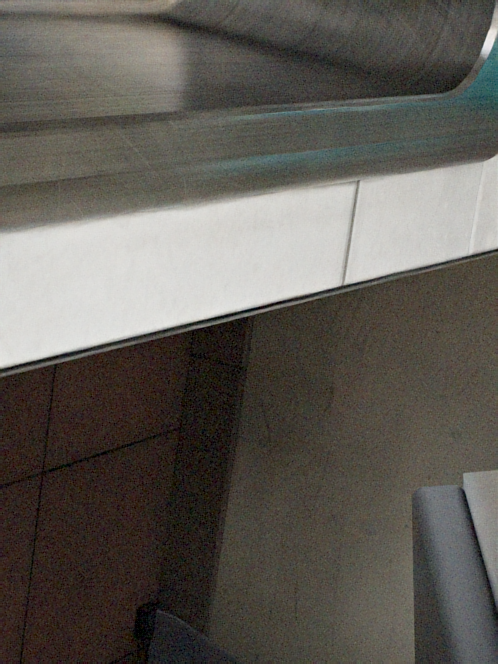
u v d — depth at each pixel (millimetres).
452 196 1025
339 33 1043
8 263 698
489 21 1017
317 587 2385
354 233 935
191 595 2474
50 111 717
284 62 981
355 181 922
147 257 778
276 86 893
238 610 2451
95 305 754
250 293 860
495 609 65
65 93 761
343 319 2315
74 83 789
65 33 926
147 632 2457
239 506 2429
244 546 2433
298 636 2409
